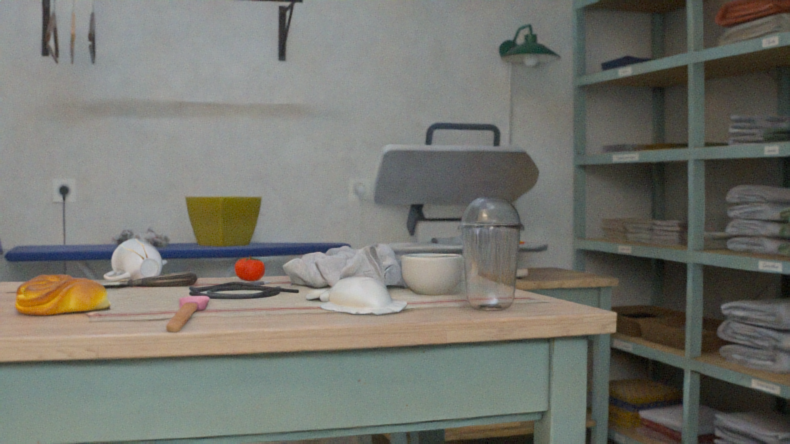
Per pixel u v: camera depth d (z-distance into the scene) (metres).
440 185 3.362
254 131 3.423
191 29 3.334
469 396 1.329
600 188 3.873
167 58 3.313
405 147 3.240
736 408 3.432
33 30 3.161
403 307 1.406
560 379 1.362
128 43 3.267
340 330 1.225
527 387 1.357
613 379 3.933
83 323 1.221
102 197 3.263
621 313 3.828
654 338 3.326
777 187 3.138
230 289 1.629
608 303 3.337
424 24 3.607
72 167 3.226
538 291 3.259
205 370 1.212
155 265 1.722
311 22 3.470
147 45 3.288
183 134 3.343
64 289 1.311
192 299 1.351
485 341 1.333
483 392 1.335
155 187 3.320
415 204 3.495
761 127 2.921
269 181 3.448
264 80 3.426
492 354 1.337
